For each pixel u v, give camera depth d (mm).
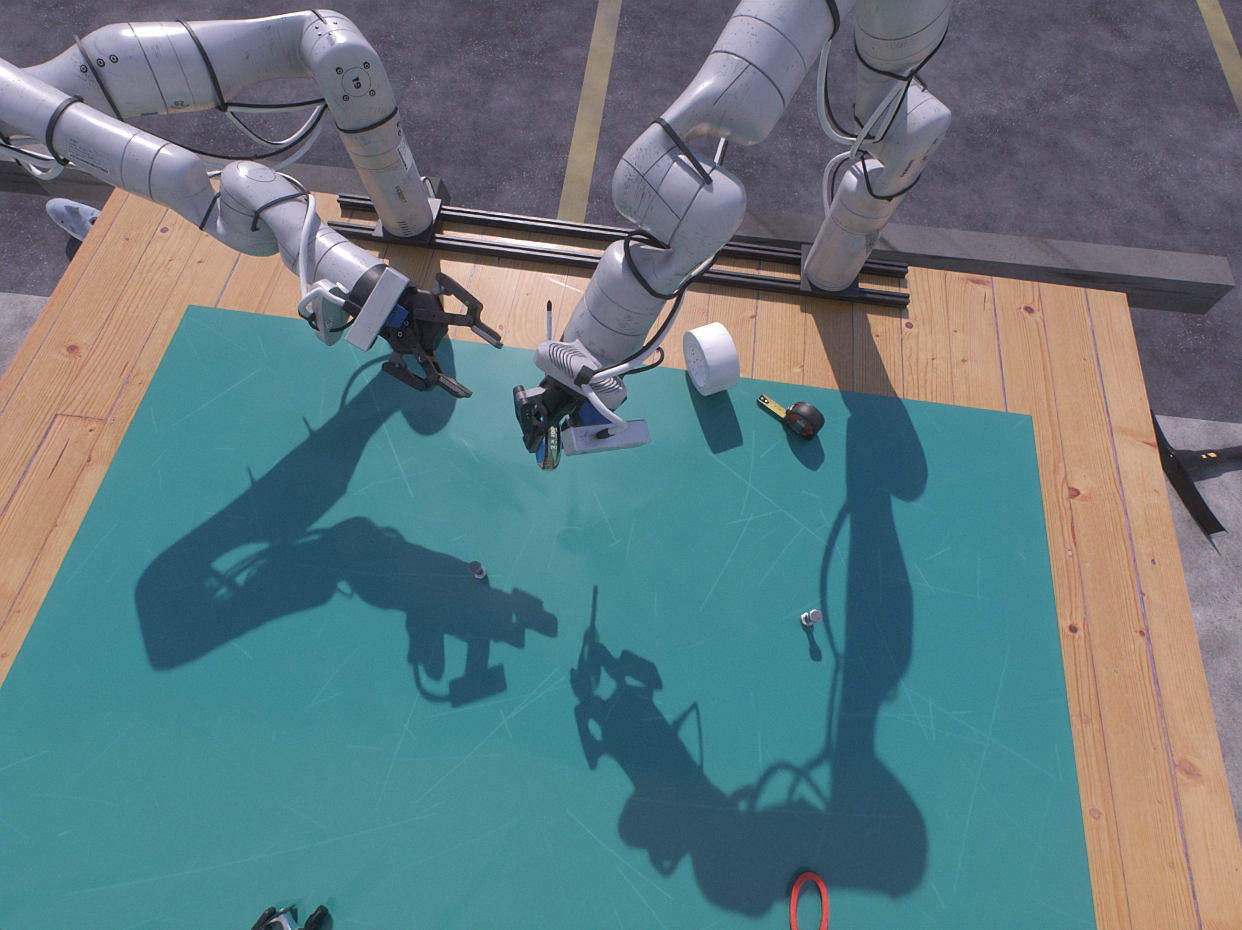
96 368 986
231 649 829
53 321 1017
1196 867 759
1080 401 1003
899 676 835
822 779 785
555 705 811
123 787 765
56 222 2019
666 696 819
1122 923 735
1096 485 948
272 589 860
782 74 424
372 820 757
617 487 928
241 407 965
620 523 907
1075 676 841
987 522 920
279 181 687
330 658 827
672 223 451
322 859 741
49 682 809
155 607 847
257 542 885
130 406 962
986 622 864
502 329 1031
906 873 749
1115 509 933
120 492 908
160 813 755
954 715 817
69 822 750
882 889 742
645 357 534
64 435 941
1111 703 828
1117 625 868
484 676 823
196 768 775
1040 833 768
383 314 628
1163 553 909
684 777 783
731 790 778
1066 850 761
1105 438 978
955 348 1036
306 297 618
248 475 923
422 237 1067
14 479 913
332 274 673
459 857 745
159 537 884
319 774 775
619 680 825
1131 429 985
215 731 791
